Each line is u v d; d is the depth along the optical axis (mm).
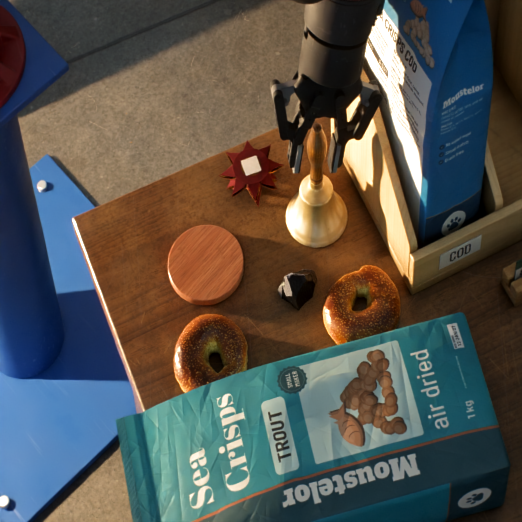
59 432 2760
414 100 1863
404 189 2000
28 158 3062
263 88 3120
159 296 2048
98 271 2070
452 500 1832
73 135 3084
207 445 1856
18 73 2303
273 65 3147
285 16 3206
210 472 1840
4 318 2678
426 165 1908
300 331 2014
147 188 2130
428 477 1810
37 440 2755
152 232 2096
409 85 1861
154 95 3123
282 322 2021
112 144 3070
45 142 3079
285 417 1851
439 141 1875
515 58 2115
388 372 1874
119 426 1900
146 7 3233
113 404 2782
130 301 2046
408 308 2023
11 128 2401
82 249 2100
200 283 2041
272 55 3159
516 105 2153
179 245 2070
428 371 1871
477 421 1839
